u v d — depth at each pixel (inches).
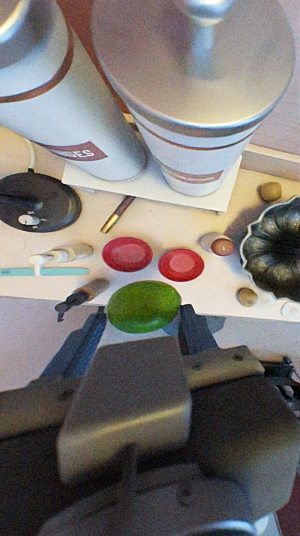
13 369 22.26
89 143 6.44
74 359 3.94
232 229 15.79
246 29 3.42
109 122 6.30
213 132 3.86
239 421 2.47
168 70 3.35
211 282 16.22
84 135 6.00
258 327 53.81
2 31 3.04
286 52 3.65
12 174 12.47
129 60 3.28
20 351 22.62
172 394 2.14
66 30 3.93
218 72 3.46
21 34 3.19
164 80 3.38
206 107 3.57
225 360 3.60
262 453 2.21
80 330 4.91
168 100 3.47
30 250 13.88
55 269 14.15
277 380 46.74
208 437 2.27
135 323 5.38
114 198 14.16
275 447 2.28
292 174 14.62
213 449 2.16
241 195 15.48
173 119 3.57
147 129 4.48
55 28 3.64
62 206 12.95
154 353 2.78
